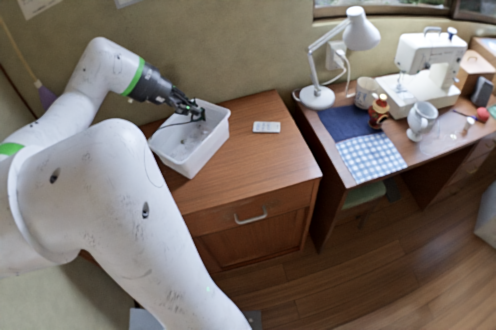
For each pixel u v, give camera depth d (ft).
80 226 0.585
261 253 4.100
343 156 2.593
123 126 0.651
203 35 2.537
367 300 3.654
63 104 1.437
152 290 0.757
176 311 0.854
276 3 2.412
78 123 1.498
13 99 2.175
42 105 2.410
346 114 2.947
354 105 3.030
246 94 3.297
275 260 4.343
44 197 0.546
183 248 0.818
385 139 2.656
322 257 4.251
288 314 3.745
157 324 2.048
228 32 2.577
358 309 3.594
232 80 3.081
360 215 4.608
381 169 2.432
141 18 2.202
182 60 2.707
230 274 4.286
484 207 3.870
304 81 3.335
